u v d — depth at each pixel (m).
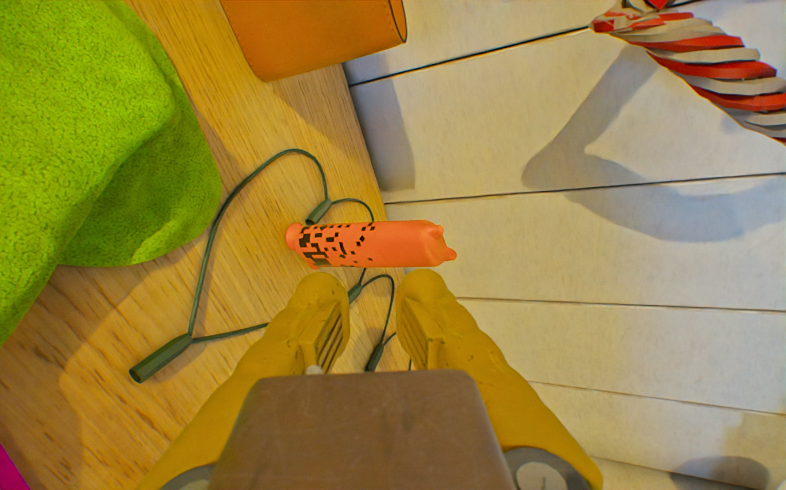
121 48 0.145
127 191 0.155
